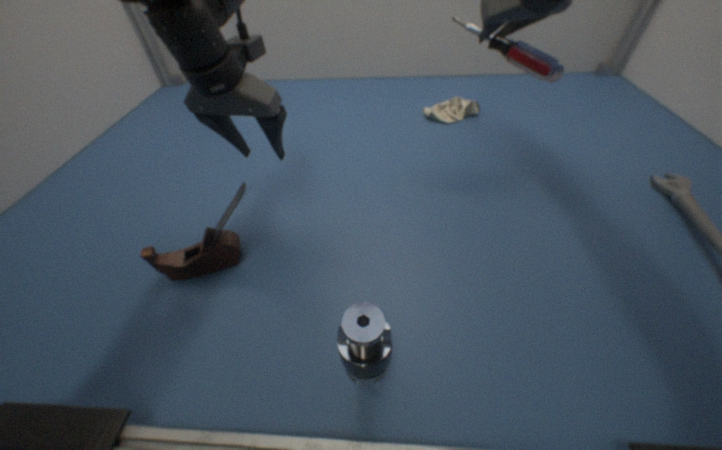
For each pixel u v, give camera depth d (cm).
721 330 36.7
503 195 55.3
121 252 50.1
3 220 57.2
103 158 70.7
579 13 81.6
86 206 58.9
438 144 68.1
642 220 49.6
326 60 93.9
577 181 57.0
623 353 35.5
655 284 41.4
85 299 44.1
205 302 42.8
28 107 62.6
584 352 35.7
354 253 47.7
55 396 35.2
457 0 81.3
